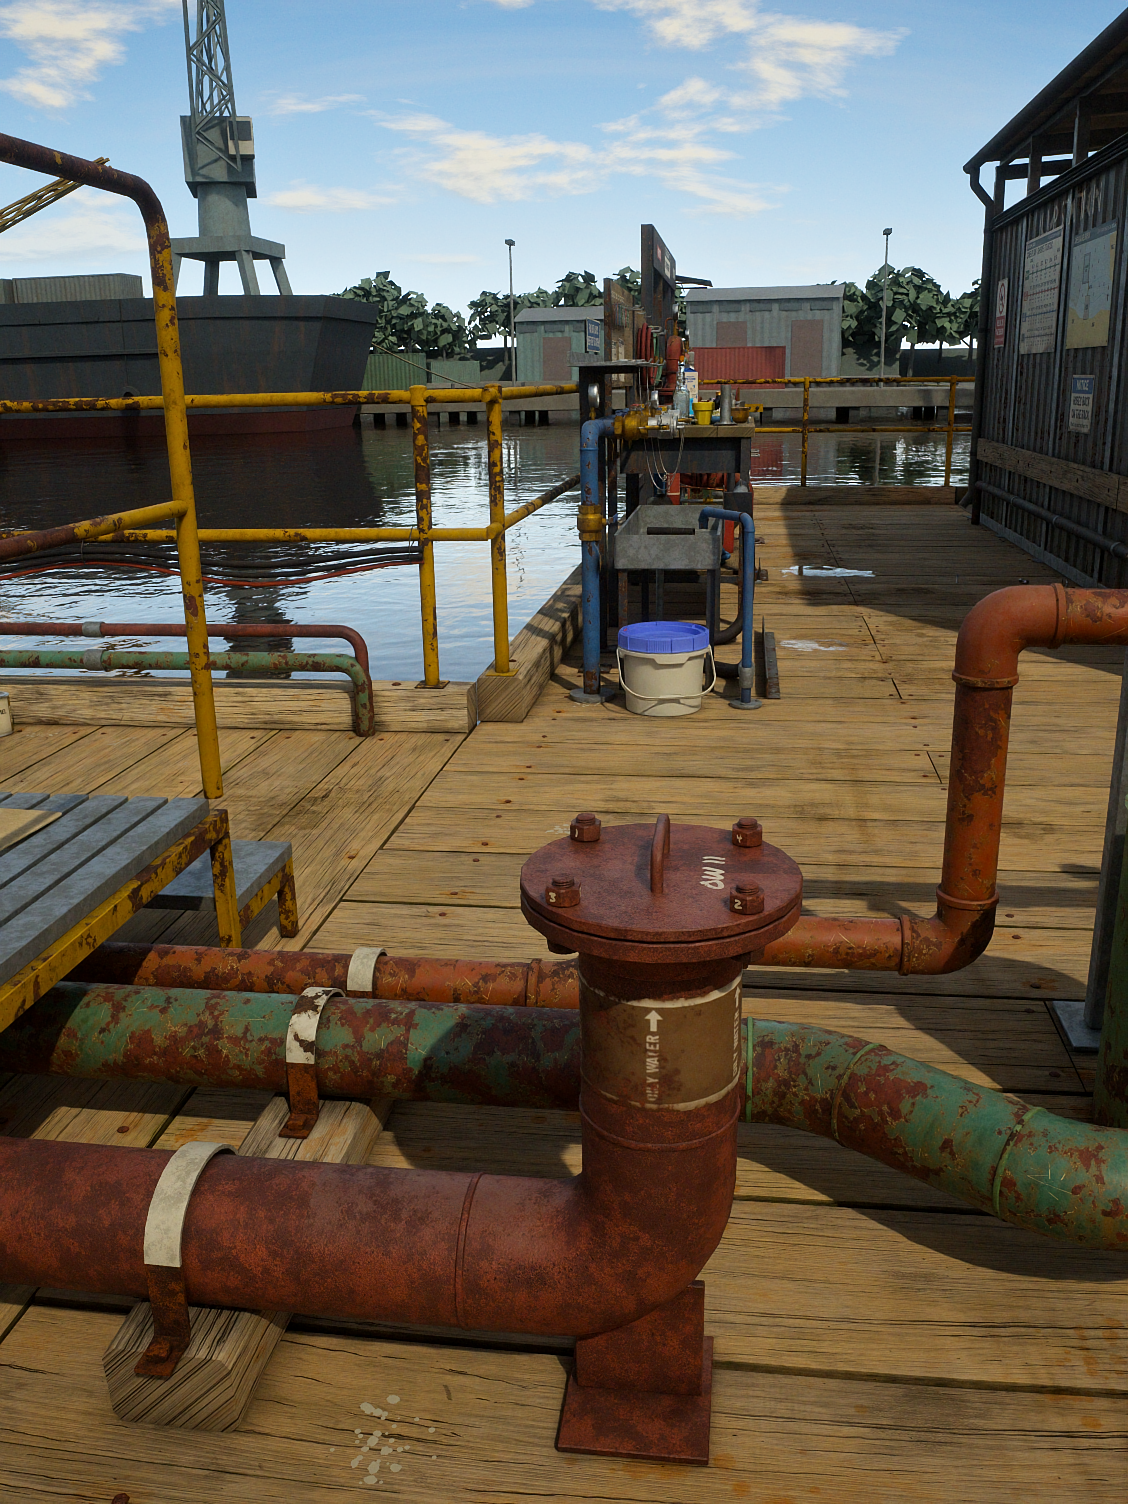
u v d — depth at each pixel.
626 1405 1.349
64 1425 1.342
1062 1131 1.437
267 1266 1.298
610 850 1.245
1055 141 7.797
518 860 2.939
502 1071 1.689
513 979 1.968
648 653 4.083
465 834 3.115
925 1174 1.518
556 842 1.269
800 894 1.152
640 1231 1.220
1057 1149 1.419
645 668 4.116
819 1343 1.447
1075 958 2.394
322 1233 1.298
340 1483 1.268
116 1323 1.493
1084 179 6.519
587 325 4.607
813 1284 1.545
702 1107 1.186
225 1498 1.251
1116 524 5.983
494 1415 1.353
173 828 2.027
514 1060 1.688
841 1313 1.495
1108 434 6.068
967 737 1.979
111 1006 1.788
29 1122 1.913
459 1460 1.295
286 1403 1.372
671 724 4.062
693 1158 1.198
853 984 2.311
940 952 2.077
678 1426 1.319
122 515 1.809
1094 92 6.600
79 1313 1.510
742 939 1.084
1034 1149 1.428
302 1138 1.691
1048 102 6.670
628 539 4.340
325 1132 1.706
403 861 2.945
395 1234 1.290
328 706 4.038
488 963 1.998
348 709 4.031
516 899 2.717
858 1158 1.794
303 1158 1.649
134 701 4.127
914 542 8.330
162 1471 1.284
